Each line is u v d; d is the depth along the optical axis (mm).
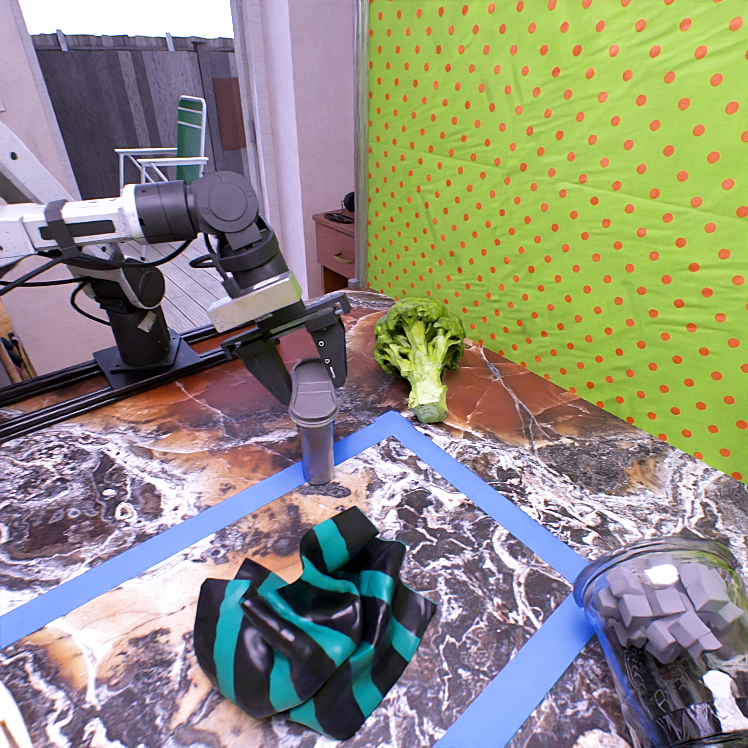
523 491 542
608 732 346
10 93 1315
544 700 364
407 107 757
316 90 1894
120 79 3875
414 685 372
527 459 585
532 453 594
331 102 1959
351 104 2023
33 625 405
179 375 713
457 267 795
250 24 1818
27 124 1369
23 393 667
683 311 542
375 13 740
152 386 692
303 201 2084
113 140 4034
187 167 3700
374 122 828
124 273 593
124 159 4157
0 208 442
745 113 438
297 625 331
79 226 438
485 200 703
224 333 831
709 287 513
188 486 541
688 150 484
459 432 625
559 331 683
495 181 678
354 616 350
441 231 795
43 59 3515
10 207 444
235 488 540
